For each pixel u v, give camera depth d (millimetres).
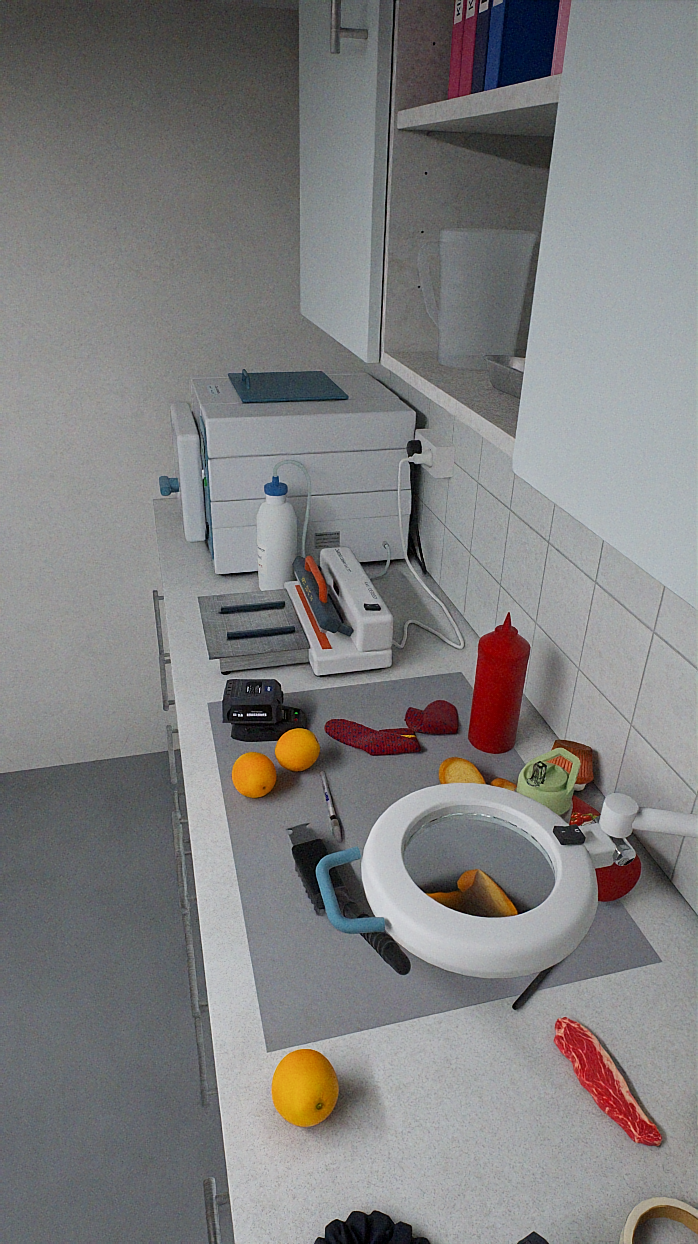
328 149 1143
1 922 2052
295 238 2028
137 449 2180
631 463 505
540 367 606
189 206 1934
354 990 899
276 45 1824
